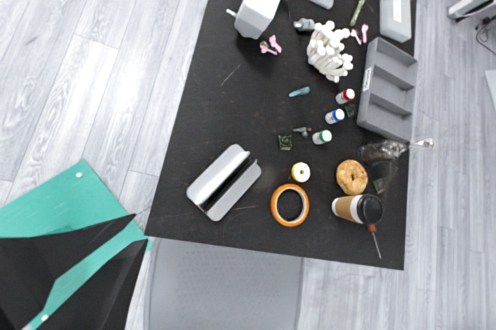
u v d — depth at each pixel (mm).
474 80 2249
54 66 1069
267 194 545
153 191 1142
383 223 655
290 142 585
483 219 2010
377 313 1502
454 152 1995
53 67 1067
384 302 1532
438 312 1686
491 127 2243
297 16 647
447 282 1758
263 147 558
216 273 744
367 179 656
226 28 566
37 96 1032
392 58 756
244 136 545
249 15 490
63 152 1037
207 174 492
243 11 485
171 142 486
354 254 607
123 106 1147
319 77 645
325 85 649
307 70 634
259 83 577
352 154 649
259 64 585
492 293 1921
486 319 1853
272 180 554
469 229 1928
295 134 594
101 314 95
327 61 585
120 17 1198
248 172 524
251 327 753
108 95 1130
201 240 481
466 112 2134
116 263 122
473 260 1894
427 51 2053
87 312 98
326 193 602
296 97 610
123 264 119
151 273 649
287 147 571
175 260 692
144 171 1140
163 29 1266
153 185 1146
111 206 1061
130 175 1117
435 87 2025
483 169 2107
